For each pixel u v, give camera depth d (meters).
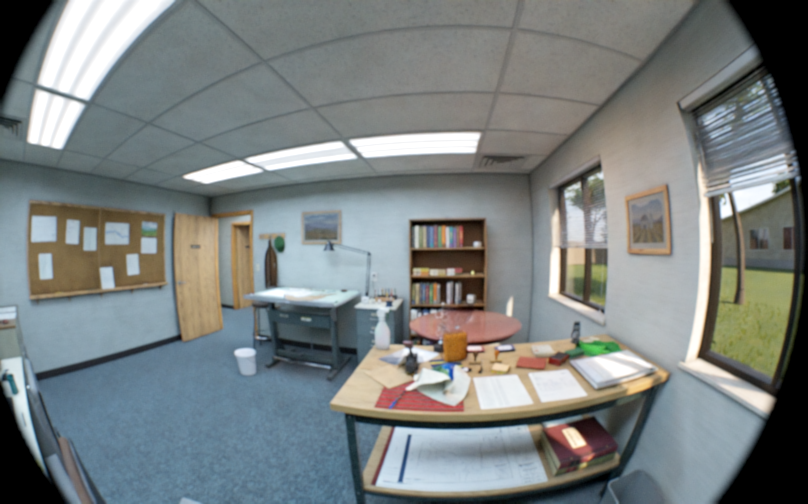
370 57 1.162
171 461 0.970
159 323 2.968
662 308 0.836
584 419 1.134
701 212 0.571
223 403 1.994
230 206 4.163
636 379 0.739
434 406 0.918
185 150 2.011
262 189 4.026
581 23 0.668
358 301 3.702
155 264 2.999
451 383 0.992
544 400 0.836
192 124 1.558
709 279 0.551
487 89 1.425
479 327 2.397
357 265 3.708
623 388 0.720
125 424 1.052
